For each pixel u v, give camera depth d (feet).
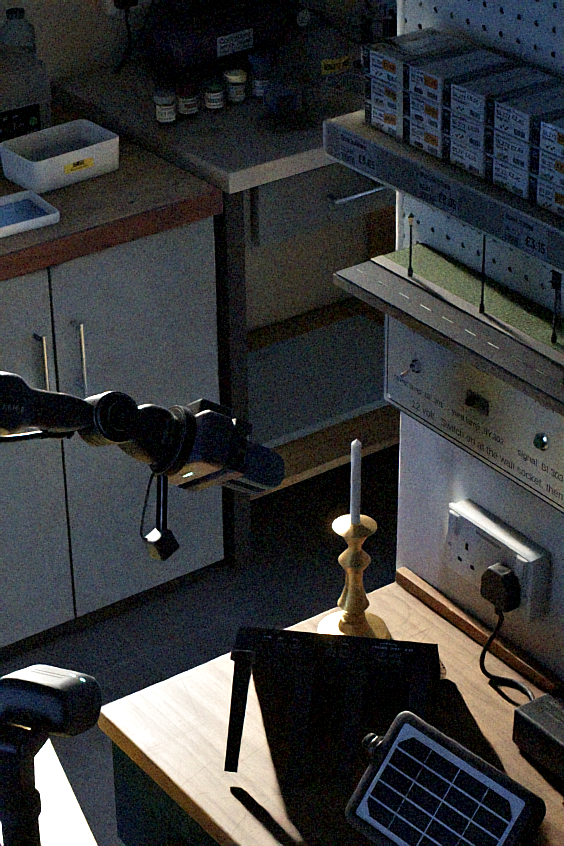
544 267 6.434
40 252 10.665
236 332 11.979
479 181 6.031
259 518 13.394
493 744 7.058
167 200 11.019
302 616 12.407
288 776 6.955
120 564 12.098
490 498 7.287
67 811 7.281
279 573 12.826
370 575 12.719
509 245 5.875
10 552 11.620
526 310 6.483
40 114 11.818
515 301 6.543
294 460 12.979
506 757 6.991
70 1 12.601
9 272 10.625
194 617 12.498
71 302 11.016
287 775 6.957
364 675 6.939
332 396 13.518
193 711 7.378
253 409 13.454
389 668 7.462
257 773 7.047
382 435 13.156
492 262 6.672
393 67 6.235
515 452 6.585
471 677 7.398
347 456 12.991
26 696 4.675
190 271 11.336
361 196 11.743
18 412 5.991
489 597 7.211
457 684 7.371
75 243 10.753
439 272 6.768
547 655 7.286
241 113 12.064
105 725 7.419
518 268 6.558
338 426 13.301
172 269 11.264
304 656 7.113
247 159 11.436
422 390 6.949
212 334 11.632
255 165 11.352
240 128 11.855
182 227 11.162
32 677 4.714
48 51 12.695
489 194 5.943
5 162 11.372
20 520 11.548
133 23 12.915
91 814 11.006
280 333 14.495
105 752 11.452
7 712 4.691
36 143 11.511
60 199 11.148
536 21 6.056
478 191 5.931
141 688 11.932
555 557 7.048
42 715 4.661
